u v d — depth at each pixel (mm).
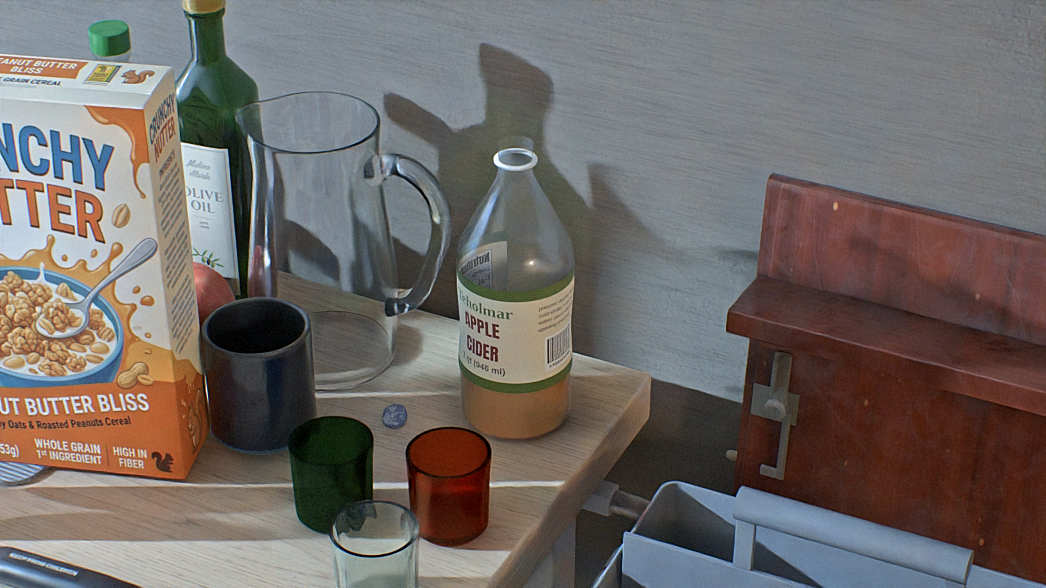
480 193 1627
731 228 1532
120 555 1361
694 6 1450
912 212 1430
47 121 1279
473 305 1420
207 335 1422
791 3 1413
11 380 1401
